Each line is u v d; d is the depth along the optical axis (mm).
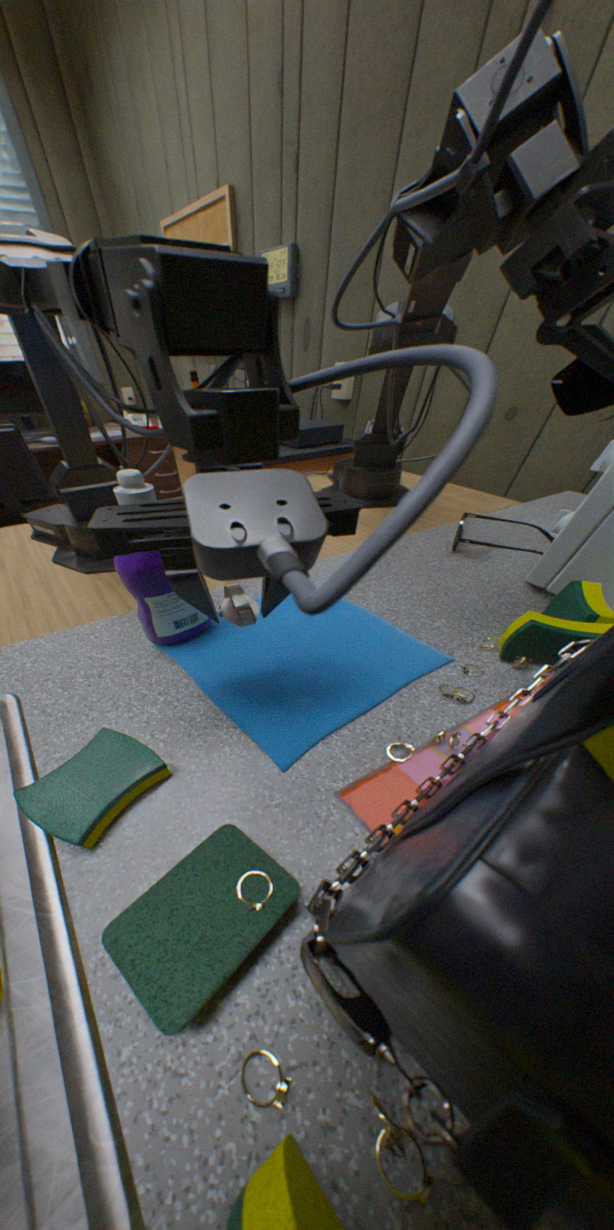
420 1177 154
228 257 134
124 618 471
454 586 519
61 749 320
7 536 728
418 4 706
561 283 230
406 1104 100
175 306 137
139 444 2228
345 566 92
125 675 390
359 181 930
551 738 102
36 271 230
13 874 243
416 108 779
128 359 2406
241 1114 167
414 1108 168
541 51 200
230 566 132
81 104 1668
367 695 359
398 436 712
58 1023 189
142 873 244
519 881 93
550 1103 78
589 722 92
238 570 136
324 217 1043
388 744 319
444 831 125
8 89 1563
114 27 1312
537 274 213
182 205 1468
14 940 216
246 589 521
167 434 174
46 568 621
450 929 90
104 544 206
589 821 104
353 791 285
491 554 594
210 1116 167
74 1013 191
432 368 1006
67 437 478
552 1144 79
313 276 1159
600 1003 75
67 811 251
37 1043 184
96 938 218
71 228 1908
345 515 220
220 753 314
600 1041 73
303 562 138
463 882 94
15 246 298
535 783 112
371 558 91
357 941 116
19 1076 176
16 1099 171
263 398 155
